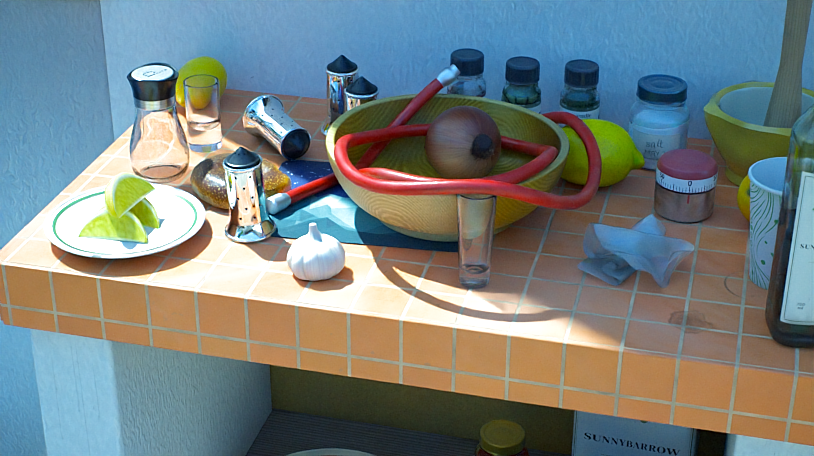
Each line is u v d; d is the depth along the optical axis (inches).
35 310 55.08
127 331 54.41
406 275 53.76
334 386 76.71
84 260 54.67
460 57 62.74
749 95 61.90
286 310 52.07
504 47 65.29
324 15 66.82
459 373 51.43
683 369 48.99
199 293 52.72
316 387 77.05
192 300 52.95
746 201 55.93
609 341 49.75
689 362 48.80
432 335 50.96
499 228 56.46
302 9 66.96
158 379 61.60
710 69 63.31
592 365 49.84
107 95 71.90
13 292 54.94
